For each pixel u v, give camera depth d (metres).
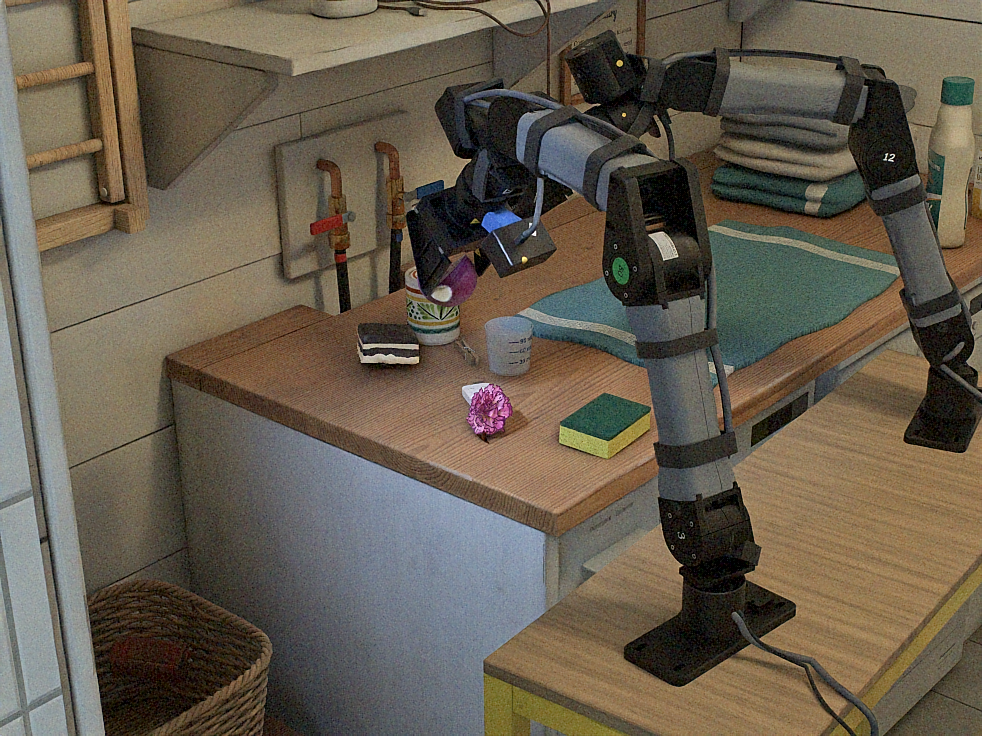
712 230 2.603
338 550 2.043
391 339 2.072
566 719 1.478
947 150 2.460
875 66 1.852
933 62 2.833
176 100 1.970
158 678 2.093
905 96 2.782
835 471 1.870
